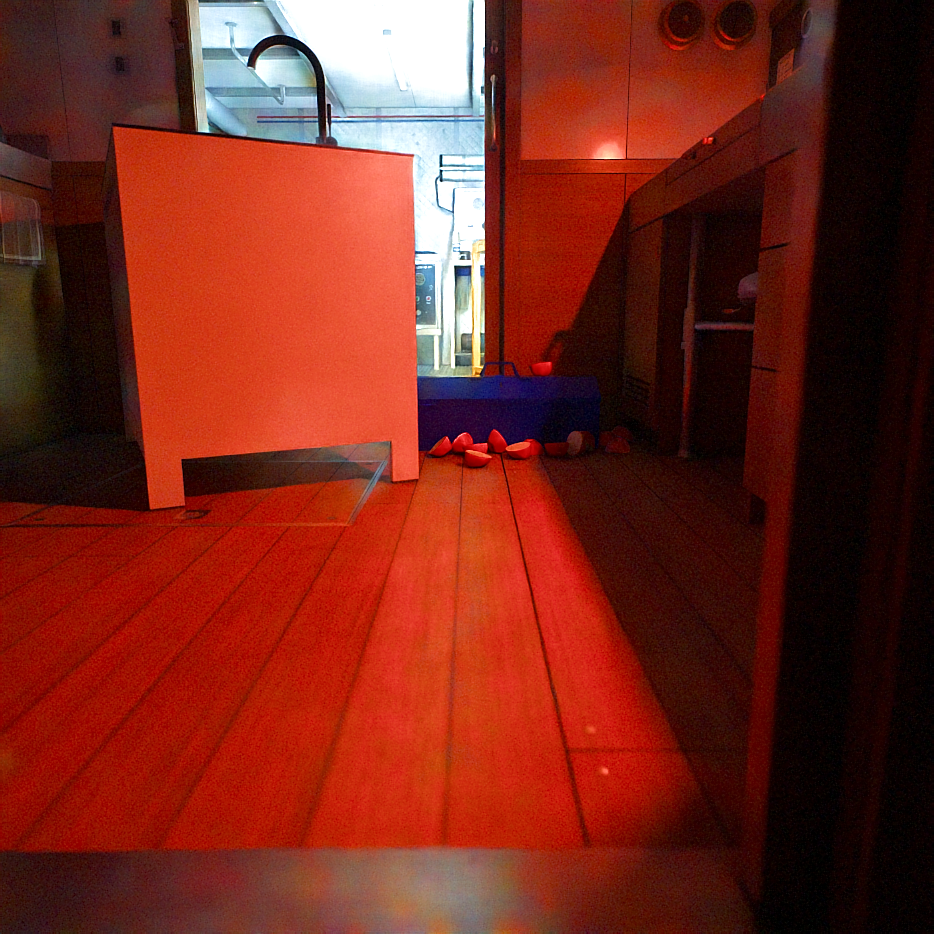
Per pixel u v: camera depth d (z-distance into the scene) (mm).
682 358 2184
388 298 1787
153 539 1427
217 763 712
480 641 974
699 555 1316
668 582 1185
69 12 2430
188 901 541
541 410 2333
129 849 599
